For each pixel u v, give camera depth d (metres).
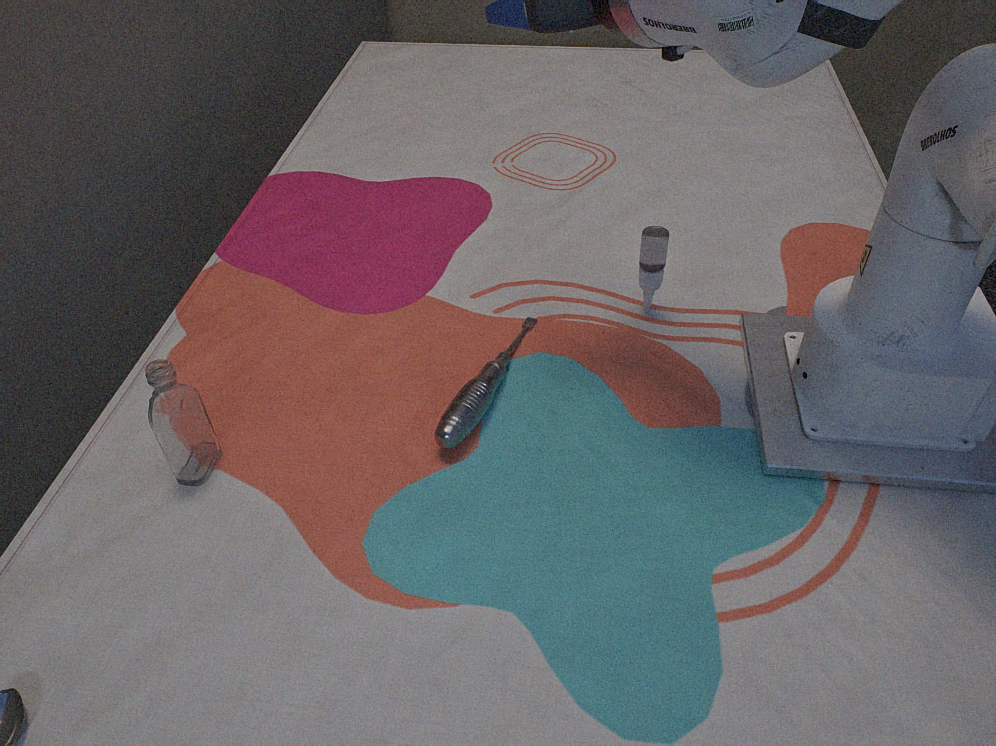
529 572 0.543
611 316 0.750
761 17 0.422
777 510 0.577
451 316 0.756
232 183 1.259
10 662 0.502
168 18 1.043
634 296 0.773
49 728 0.470
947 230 0.502
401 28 2.019
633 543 0.559
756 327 0.714
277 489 0.602
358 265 0.823
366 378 0.693
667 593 0.528
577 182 0.942
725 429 0.638
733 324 0.737
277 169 0.983
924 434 0.595
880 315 0.564
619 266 0.811
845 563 0.543
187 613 0.525
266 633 0.513
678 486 0.596
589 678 0.486
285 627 0.516
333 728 0.467
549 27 0.516
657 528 0.568
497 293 0.781
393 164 0.986
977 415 0.588
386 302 0.775
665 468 0.609
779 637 0.503
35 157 0.825
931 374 0.555
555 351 0.714
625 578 0.538
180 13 1.070
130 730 0.468
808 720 0.464
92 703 0.481
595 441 0.632
